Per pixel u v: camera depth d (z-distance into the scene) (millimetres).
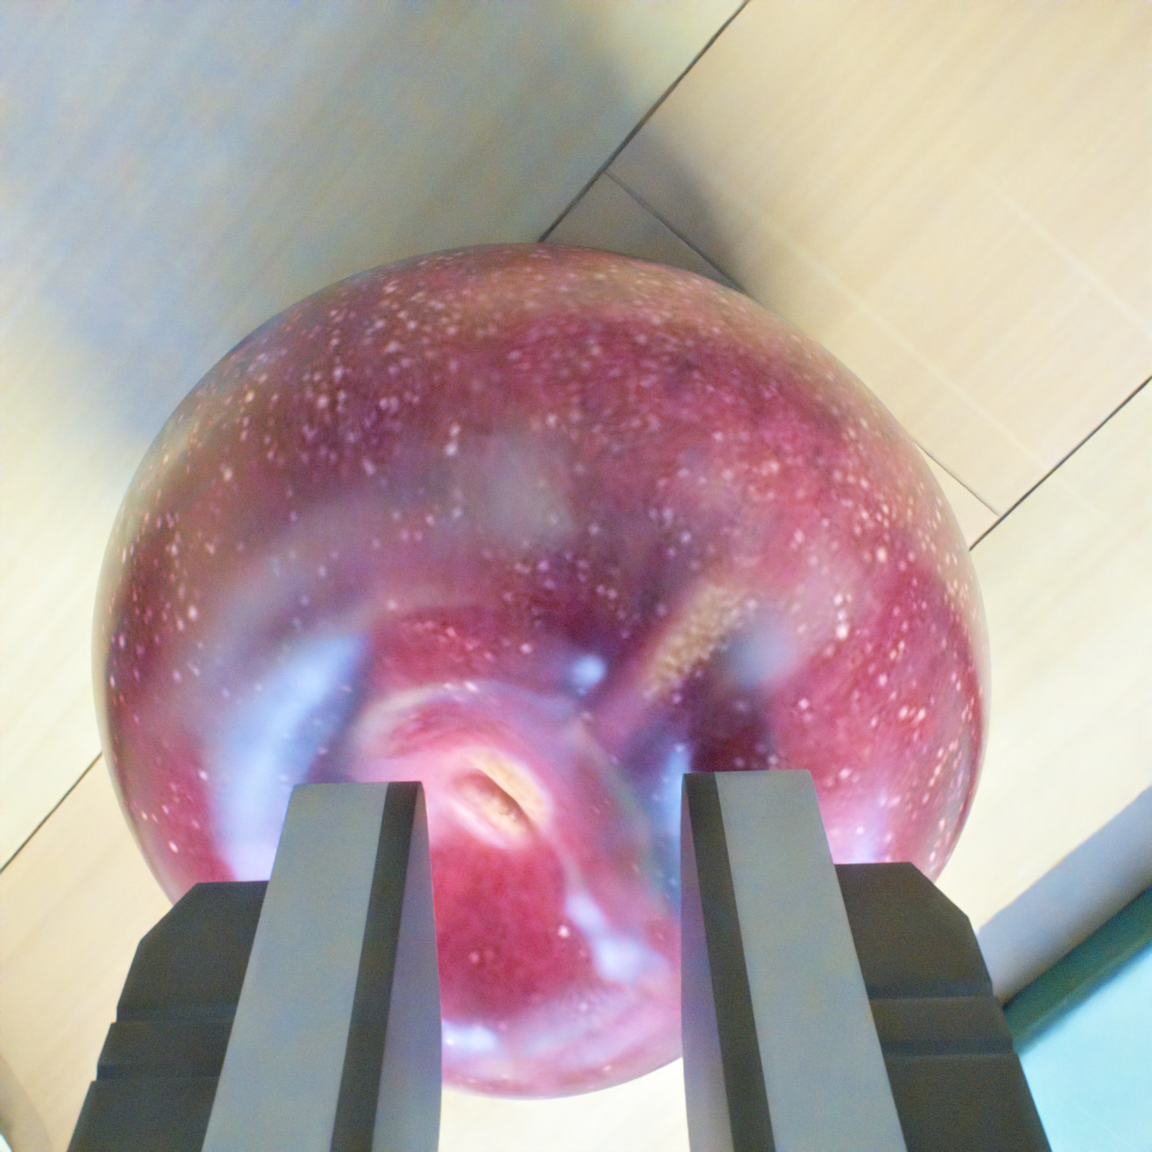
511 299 107
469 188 138
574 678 102
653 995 116
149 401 147
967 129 133
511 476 101
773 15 131
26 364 146
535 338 105
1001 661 152
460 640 102
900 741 107
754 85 133
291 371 108
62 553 153
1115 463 144
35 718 160
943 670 110
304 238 140
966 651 112
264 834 110
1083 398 142
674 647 101
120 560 113
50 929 170
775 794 93
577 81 134
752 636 101
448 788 112
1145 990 156
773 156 135
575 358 104
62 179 139
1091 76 131
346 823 92
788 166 135
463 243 139
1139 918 157
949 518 116
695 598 101
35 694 159
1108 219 136
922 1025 83
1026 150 134
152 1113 78
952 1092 78
